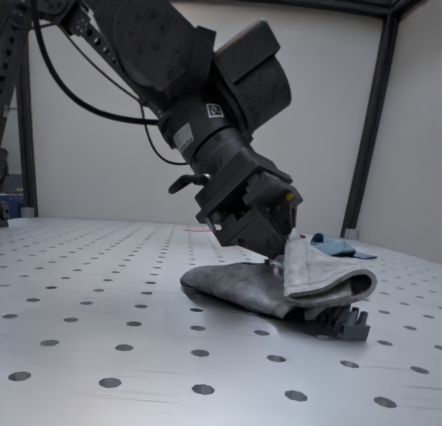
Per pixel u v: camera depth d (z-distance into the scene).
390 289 0.489
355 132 1.202
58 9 0.661
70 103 1.203
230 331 0.283
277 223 0.337
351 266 0.277
